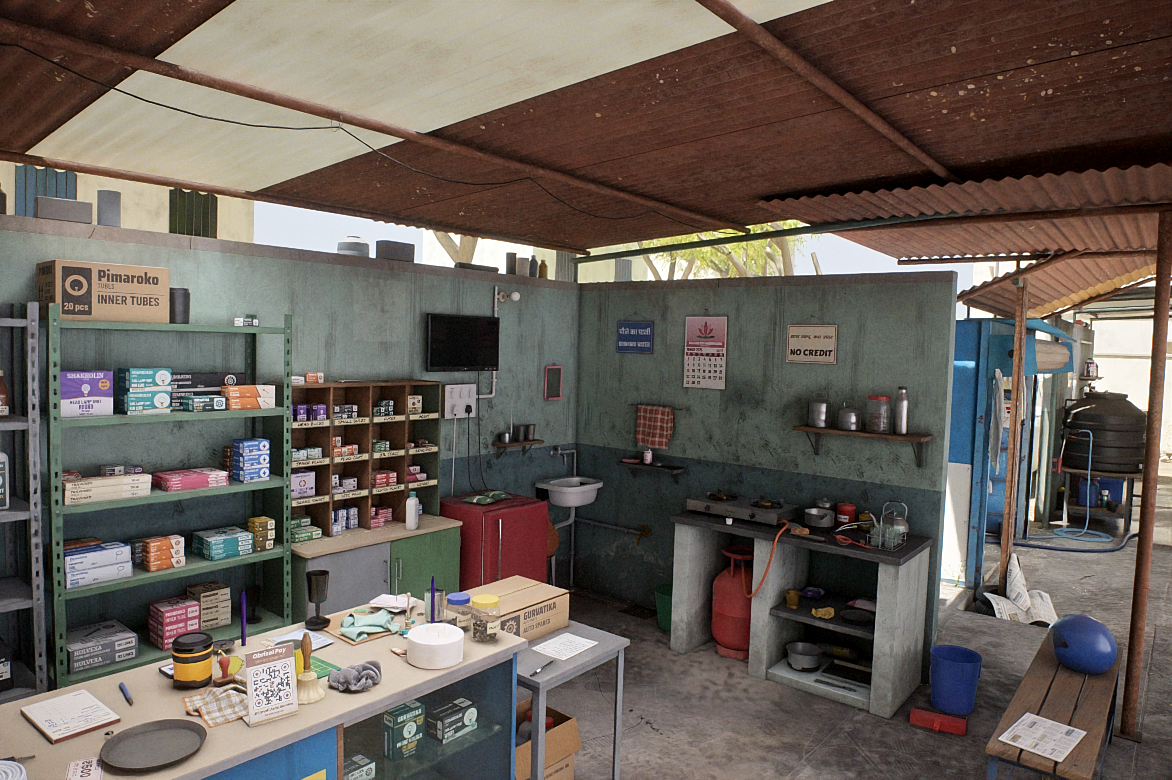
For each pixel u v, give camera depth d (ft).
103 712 5.416
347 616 7.343
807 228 14.264
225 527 11.191
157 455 10.785
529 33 6.385
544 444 17.232
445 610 7.943
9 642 9.429
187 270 10.967
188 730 5.288
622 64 7.028
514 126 8.909
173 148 9.284
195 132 8.778
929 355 12.967
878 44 6.707
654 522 16.696
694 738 11.145
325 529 12.250
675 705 12.183
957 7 6.024
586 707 12.039
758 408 15.047
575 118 8.646
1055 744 8.189
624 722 11.582
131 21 5.913
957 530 18.837
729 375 15.439
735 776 10.149
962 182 11.392
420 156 10.042
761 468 15.035
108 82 7.259
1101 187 10.492
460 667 6.571
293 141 9.235
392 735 6.577
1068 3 5.930
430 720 7.027
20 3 5.535
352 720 5.815
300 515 12.400
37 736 5.096
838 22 6.228
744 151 9.989
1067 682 9.840
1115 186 10.323
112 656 9.532
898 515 12.996
